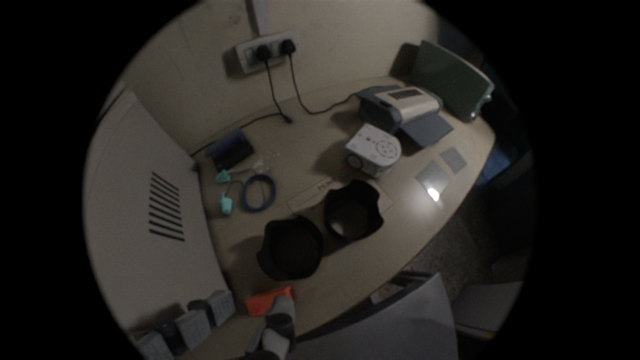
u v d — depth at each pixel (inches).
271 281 9.69
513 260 18.69
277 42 10.22
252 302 7.55
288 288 8.61
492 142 14.79
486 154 13.52
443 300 8.90
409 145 13.96
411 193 11.74
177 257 6.22
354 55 16.04
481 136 15.18
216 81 11.58
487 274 28.65
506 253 29.06
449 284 30.92
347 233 10.77
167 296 4.18
